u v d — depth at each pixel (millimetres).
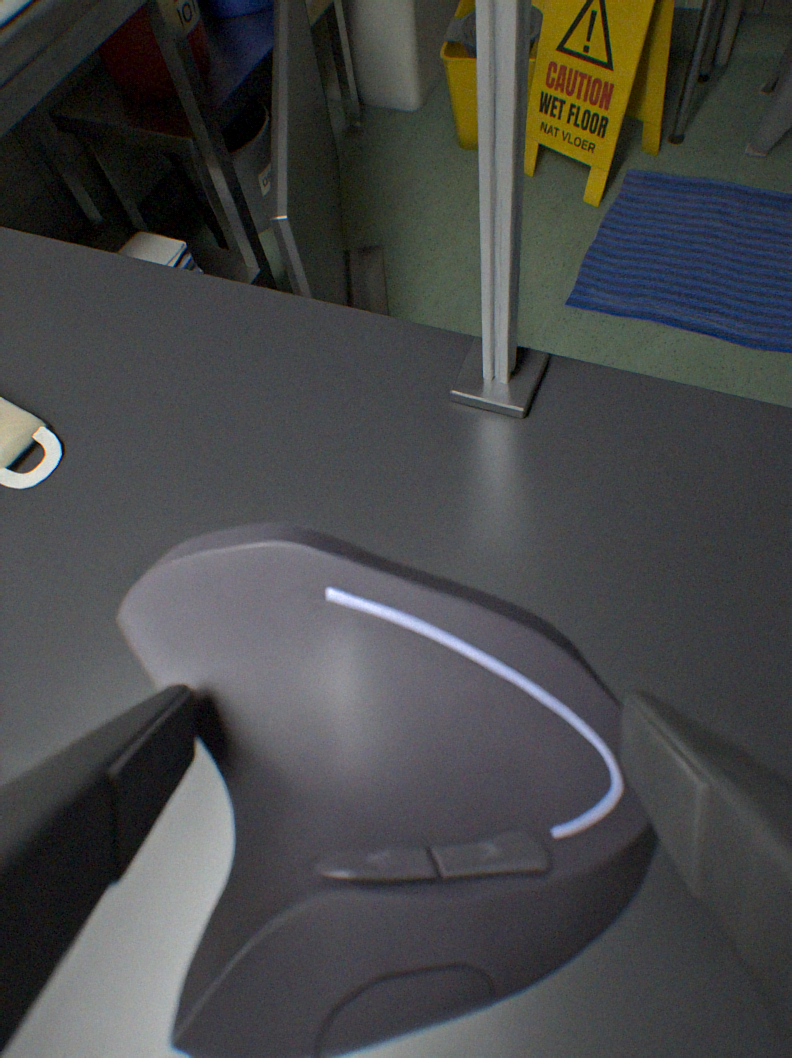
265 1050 98
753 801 89
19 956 75
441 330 563
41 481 535
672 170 1819
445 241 1793
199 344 588
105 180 1673
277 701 134
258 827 125
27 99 898
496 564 457
